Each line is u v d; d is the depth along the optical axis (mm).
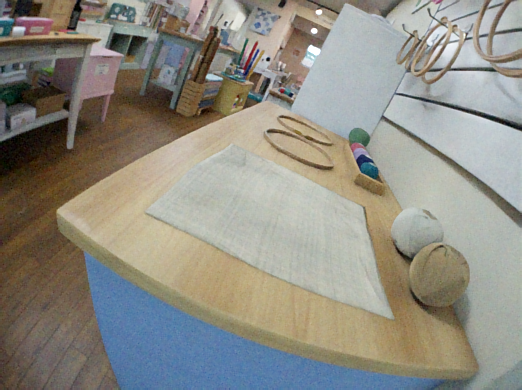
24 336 390
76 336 553
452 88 514
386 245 366
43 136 1201
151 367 252
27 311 466
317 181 460
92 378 475
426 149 577
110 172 1376
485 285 266
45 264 663
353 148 766
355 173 568
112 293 194
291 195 364
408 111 730
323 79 981
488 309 242
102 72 1485
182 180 269
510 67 324
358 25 886
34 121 928
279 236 268
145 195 218
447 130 481
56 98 1078
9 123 724
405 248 340
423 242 325
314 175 480
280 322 175
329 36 911
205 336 202
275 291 201
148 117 2337
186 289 161
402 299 264
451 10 648
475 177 373
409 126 682
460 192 399
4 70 1247
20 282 516
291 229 290
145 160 265
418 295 261
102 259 152
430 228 328
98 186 190
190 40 2528
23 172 880
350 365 180
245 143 460
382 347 190
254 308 176
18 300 461
